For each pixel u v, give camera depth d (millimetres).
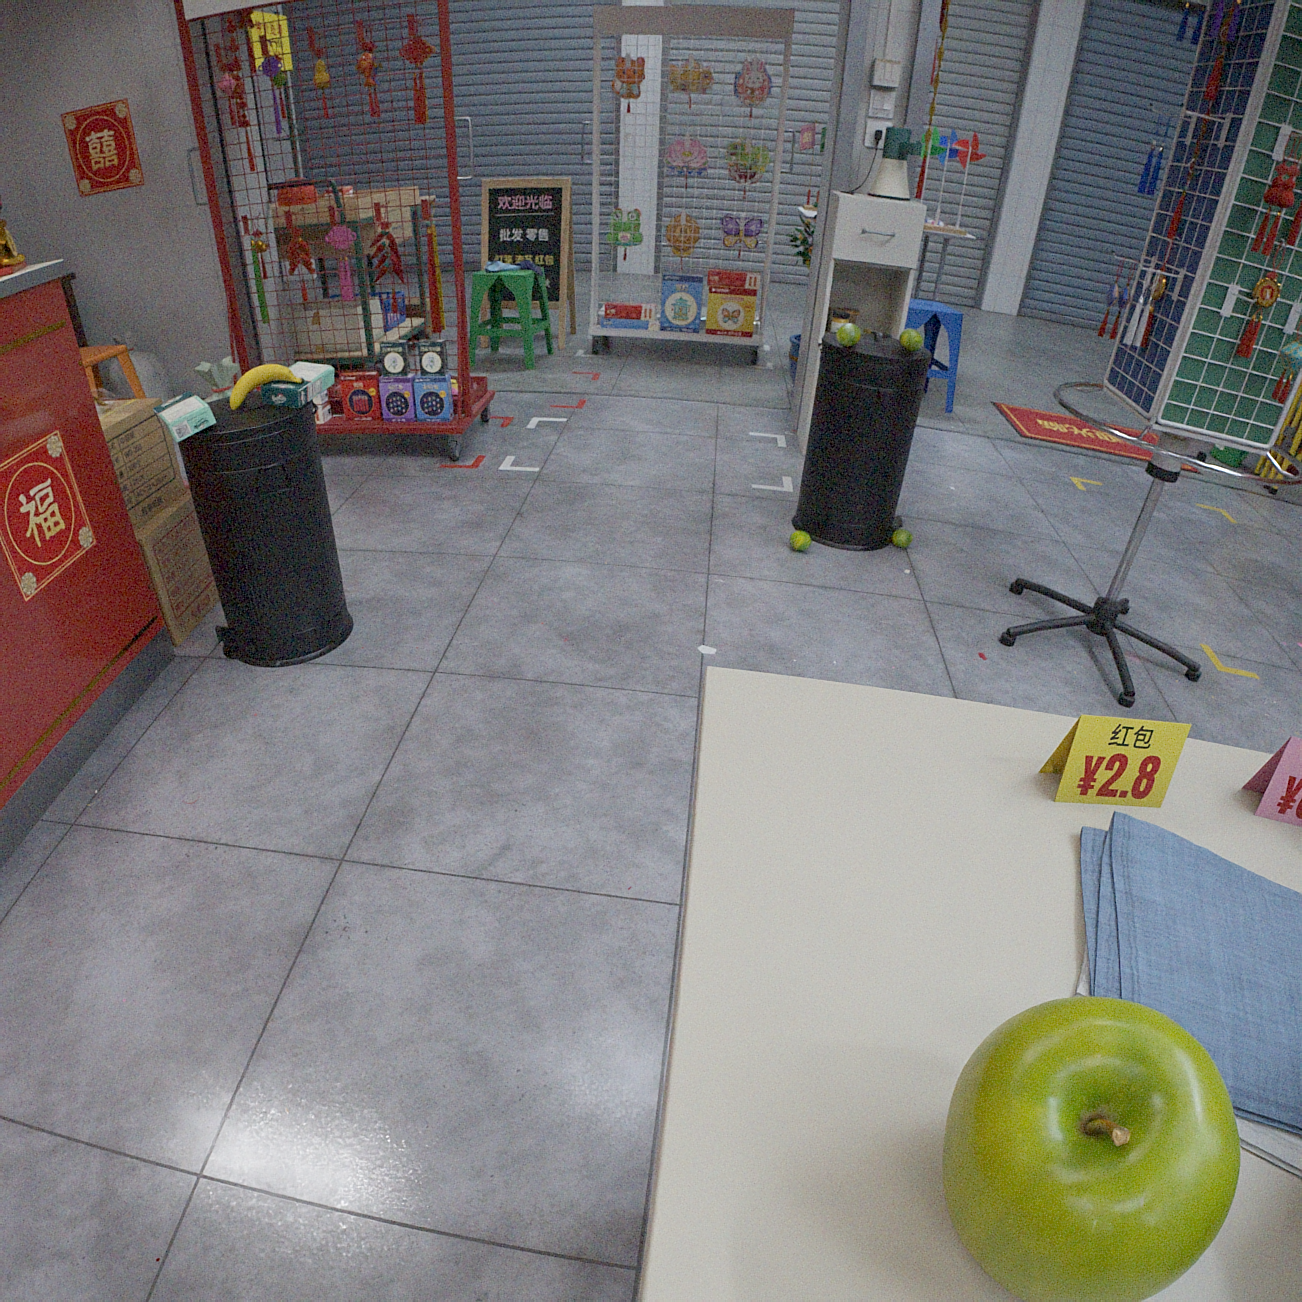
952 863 373
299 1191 1037
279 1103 1125
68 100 2453
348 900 1382
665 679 1806
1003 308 5447
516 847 1458
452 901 1376
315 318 3453
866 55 2044
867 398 1955
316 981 1269
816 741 436
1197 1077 187
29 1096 1126
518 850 1453
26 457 1333
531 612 2018
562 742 1657
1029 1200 193
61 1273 949
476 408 2842
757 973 333
